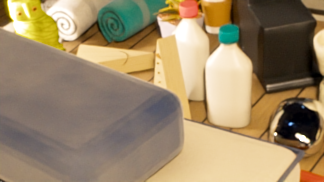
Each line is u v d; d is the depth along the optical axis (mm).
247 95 1120
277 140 1067
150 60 1320
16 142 816
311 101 1088
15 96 877
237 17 1349
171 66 1144
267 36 1182
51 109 846
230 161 897
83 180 772
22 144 810
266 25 1183
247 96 1121
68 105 850
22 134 815
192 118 1194
